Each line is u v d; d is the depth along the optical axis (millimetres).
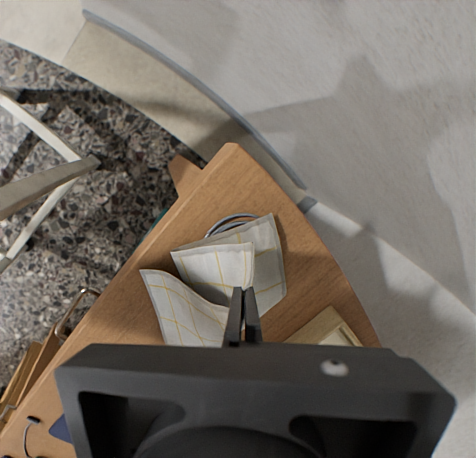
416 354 273
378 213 320
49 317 1271
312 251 180
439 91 65
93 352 79
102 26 414
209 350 67
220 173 158
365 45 86
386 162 196
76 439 84
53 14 402
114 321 278
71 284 1116
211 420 58
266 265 190
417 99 88
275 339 254
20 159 757
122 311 267
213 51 286
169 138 651
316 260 185
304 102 244
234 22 177
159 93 555
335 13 79
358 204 374
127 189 797
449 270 207
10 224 947
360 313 205
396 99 107
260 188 158
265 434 52
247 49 219
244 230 174
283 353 58
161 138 656
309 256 184
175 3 201
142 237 915
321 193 530
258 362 56
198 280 189
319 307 215
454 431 186
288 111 307
